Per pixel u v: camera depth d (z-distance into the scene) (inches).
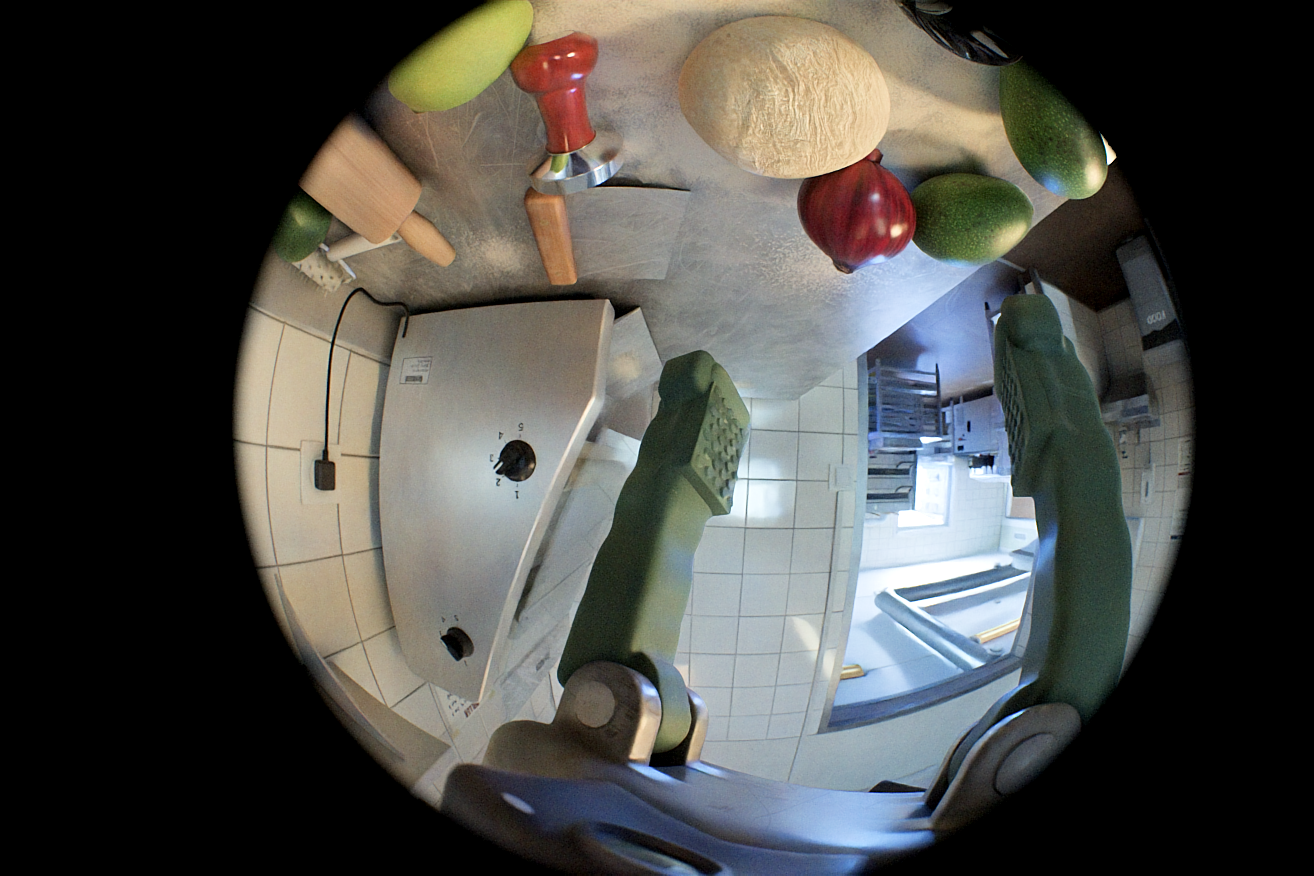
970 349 107.11
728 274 14.26
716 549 42.31
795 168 5.94
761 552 42.44
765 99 4.19
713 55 3.61
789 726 39.29
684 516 3.22
